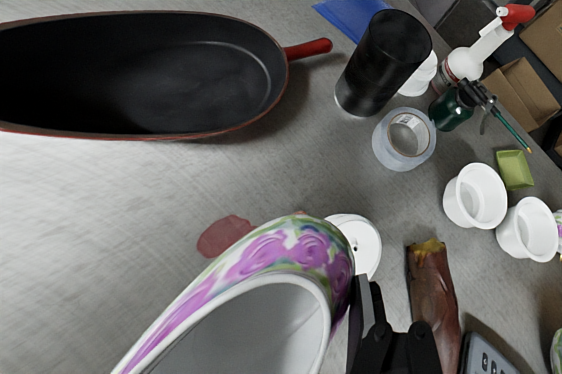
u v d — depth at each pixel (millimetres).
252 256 158
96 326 350
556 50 2344
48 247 360
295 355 190
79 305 352
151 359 131
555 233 553
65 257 359
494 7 2805
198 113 428
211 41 481
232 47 495
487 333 487
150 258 366
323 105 533
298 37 575
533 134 2178
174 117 416
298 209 433
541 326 542
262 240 165
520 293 548
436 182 574
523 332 520
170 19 441
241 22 476
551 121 2374
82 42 413
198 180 399
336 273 167
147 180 387
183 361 183
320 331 191
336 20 636
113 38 425
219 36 483
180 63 450
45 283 353
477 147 672
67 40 407
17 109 376
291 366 187
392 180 531
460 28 2367
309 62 561
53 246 360
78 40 411
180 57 454
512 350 499
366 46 430
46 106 390
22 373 341
